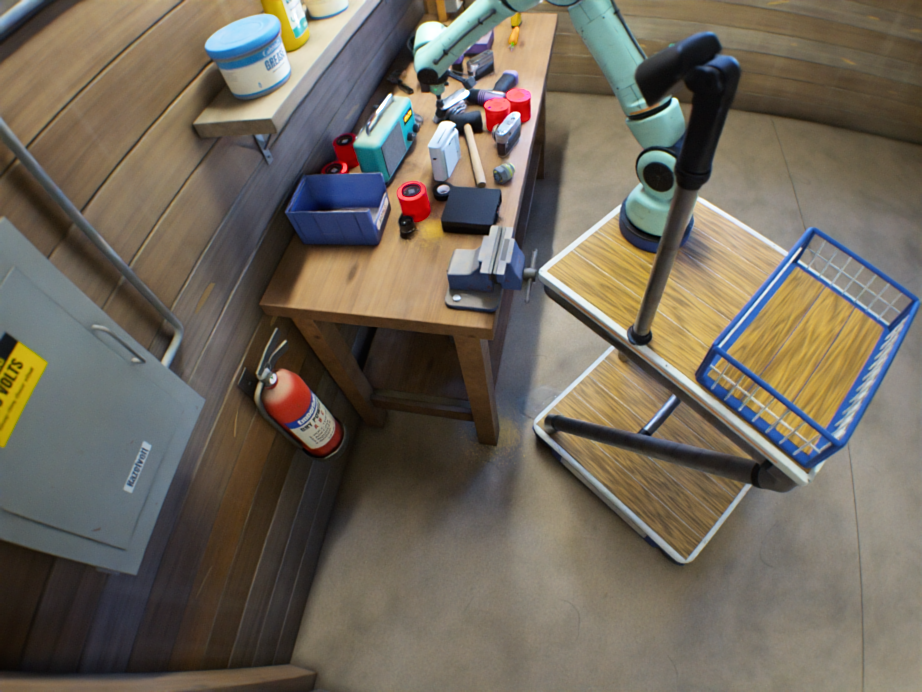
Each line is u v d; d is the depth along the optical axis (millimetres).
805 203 2433
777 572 1559
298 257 1288
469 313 1145
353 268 1248
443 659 1530
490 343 1848
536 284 2280
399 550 1729
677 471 1645
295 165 1293
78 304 609
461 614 1602
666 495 1608
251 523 1286
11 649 571
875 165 2575
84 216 685
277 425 1229
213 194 994
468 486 1831
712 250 1066
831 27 2257
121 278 788
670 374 928
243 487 1238
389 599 1644
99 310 648
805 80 2583
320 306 1195
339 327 1718
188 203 924
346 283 1224
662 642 1494
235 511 1207
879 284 2129
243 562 1255
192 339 997
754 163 2617
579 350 2085
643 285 1031
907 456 1698
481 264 1066
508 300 1941
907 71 2301
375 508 1815
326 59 1000
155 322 883
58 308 574
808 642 1424
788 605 1497
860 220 2349
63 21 555
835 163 2593
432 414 1799
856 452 1738
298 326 1354
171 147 847
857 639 1399
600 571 1635
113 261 741
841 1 2114
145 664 876
